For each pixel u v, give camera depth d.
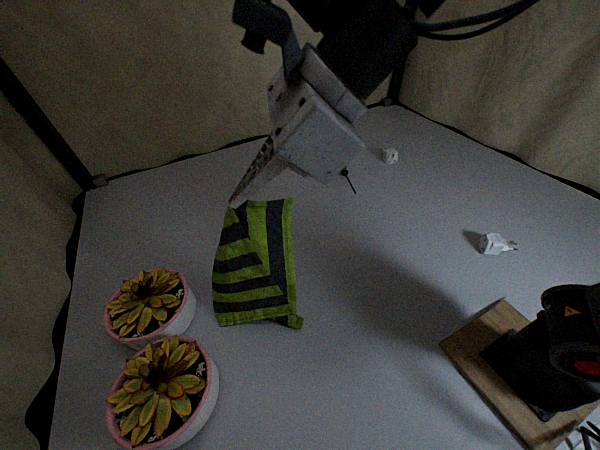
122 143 0.743
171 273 0.462
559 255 0.511
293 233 0.586
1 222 0.431
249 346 0.417
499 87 0.724
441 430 0.333
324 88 0.184
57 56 0.581
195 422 0.321
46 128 0.612
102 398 0.376
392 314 0.443
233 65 0.756
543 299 0.318
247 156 0.831
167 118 0.761
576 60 0.583
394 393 0.363
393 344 0.409
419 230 0.574
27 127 0.598
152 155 0.786
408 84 1.006
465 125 0.859
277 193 0.690
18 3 0.512
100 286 0.511
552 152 0.669
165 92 0.717
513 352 0.343
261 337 0.426
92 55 0.597
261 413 0.354
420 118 0.964
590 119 0.589
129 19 0.597
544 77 0.639
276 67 0.799
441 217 0.599
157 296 0.418
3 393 0.342
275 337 0.425
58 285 0.482
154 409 0.308
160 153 0.796
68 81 0.614
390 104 1.050
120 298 0.413
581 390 0.285
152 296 0.419
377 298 0.465
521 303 0.446
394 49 0.175
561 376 0.298
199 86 0.733
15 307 0.397
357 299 0.466
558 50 0.600
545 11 0.589
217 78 0.755
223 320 0.442
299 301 0.468
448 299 0.457
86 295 0.498
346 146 0.189
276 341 0.421
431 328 0.423
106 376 0.396
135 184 0.751
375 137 0.879
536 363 0.313
